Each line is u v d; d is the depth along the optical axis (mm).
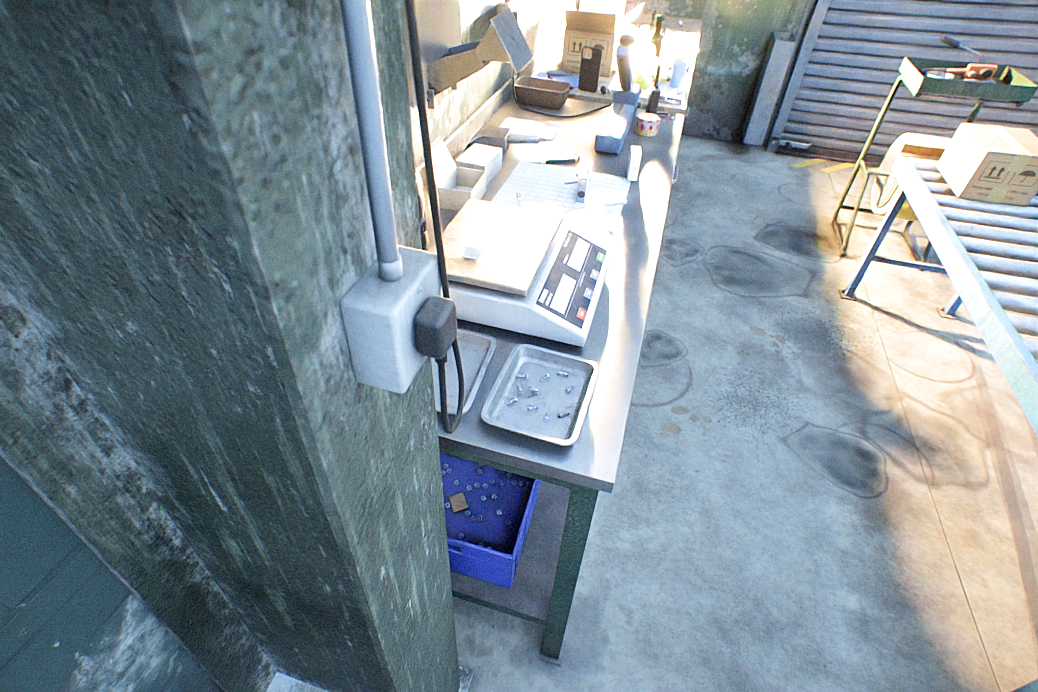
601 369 1027
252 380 560
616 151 1751
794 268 2813
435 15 903
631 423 1996
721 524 1702
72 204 470
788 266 2825
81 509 728
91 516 745
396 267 407
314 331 374
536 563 1379
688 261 2823
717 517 1720
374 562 581
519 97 2080
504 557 1215
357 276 415
